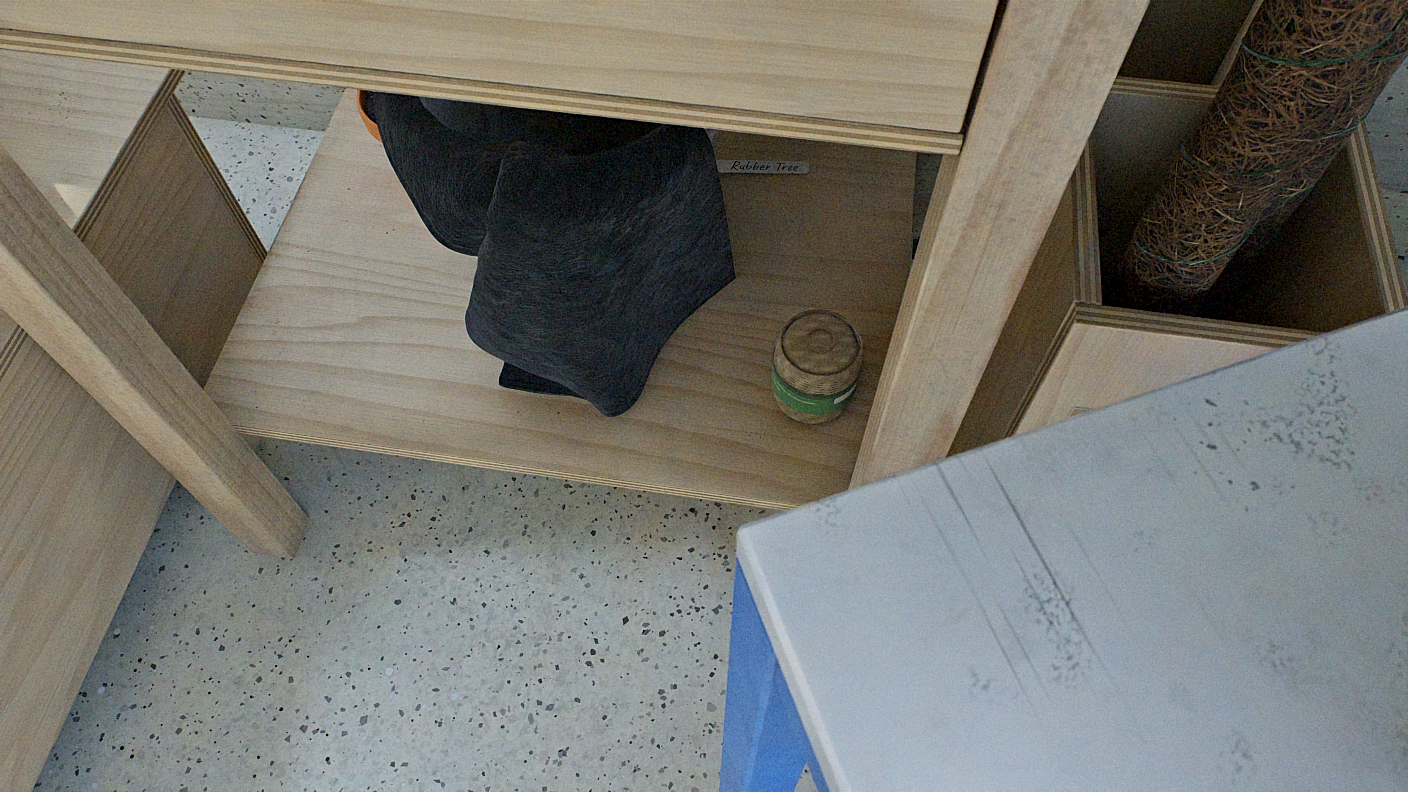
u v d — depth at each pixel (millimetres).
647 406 860
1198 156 460
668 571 985
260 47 414
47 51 439
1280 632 227
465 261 939
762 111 406
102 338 675
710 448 839
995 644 225
